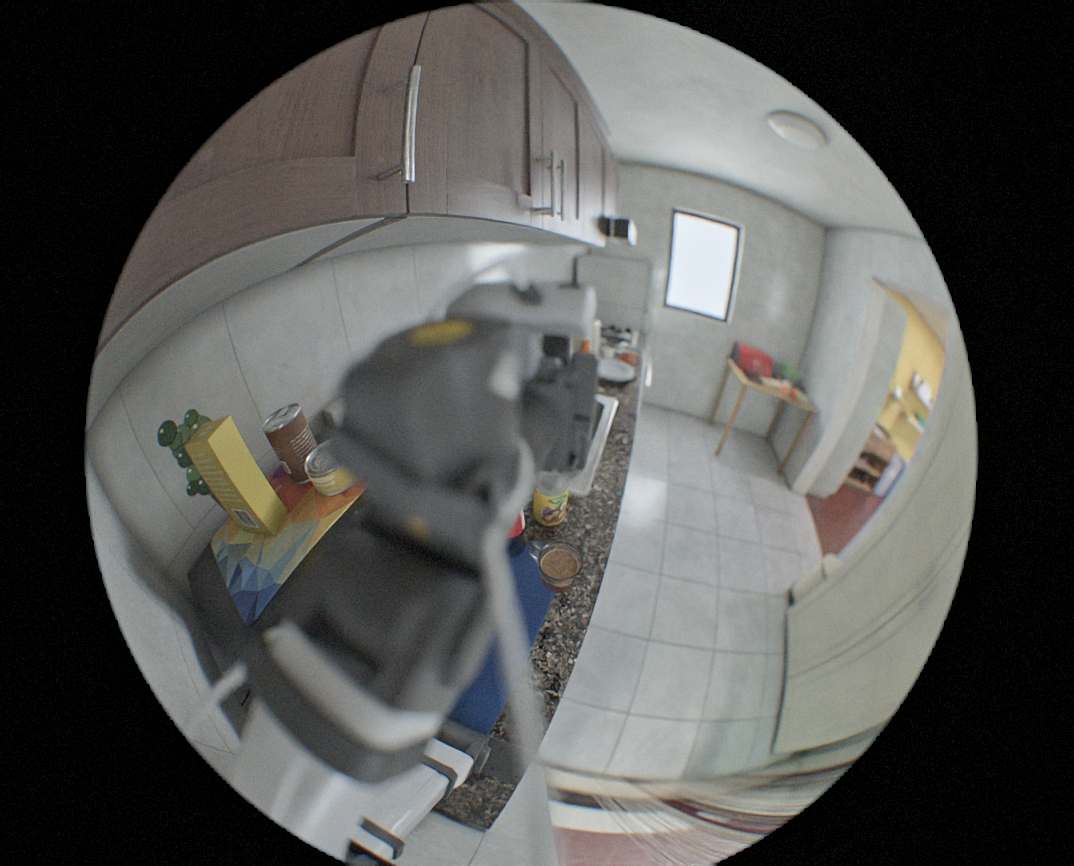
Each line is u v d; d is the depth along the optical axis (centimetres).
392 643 6.9
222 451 18.2
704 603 121.6
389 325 59.4
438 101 12.9
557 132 39.9
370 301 51.4
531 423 17.3
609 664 103.7
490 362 8.6
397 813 5.6
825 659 46.9
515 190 37.4
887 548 36.5
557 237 73.3
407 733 5.4
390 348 8.1
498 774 21.8
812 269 119.9
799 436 168.2
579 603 47.7
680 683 89.8
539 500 58.1
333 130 7.5
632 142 101.1
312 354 42.2
